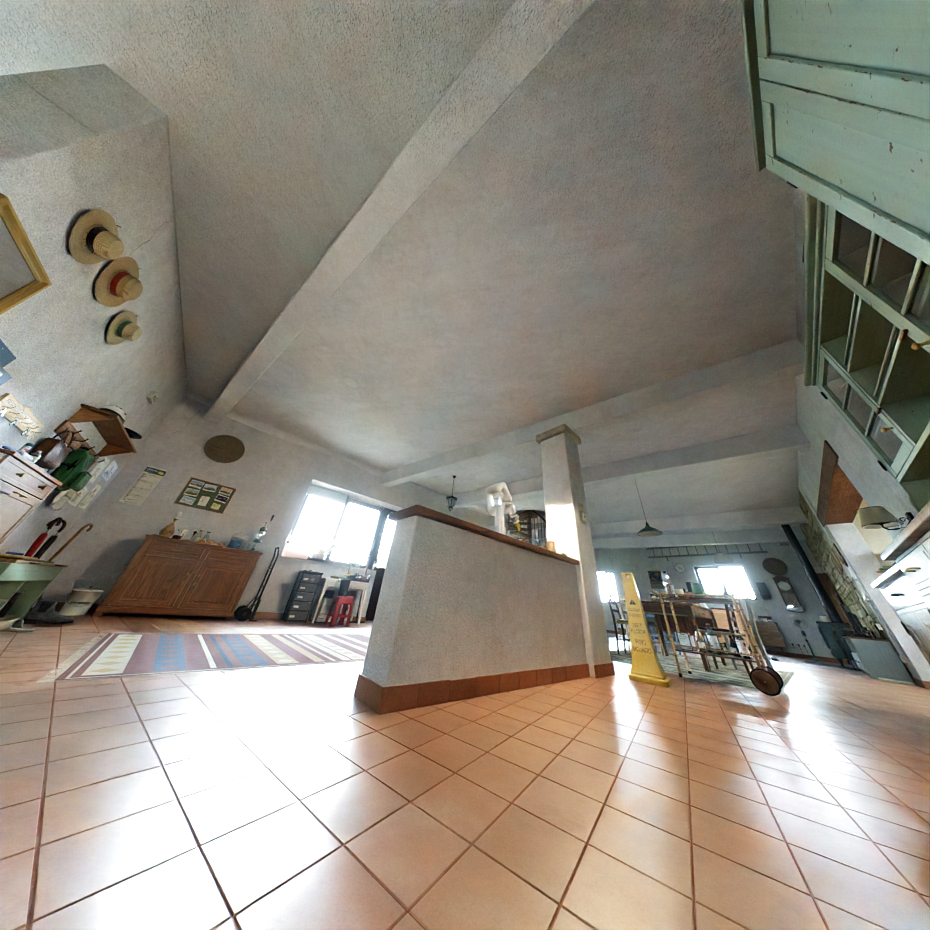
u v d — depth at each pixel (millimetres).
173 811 593
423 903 461
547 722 1277
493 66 1314
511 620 1926
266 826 579
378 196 1777
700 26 1335
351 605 4340
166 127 1812
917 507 1399
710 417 3870
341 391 3986
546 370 3310
